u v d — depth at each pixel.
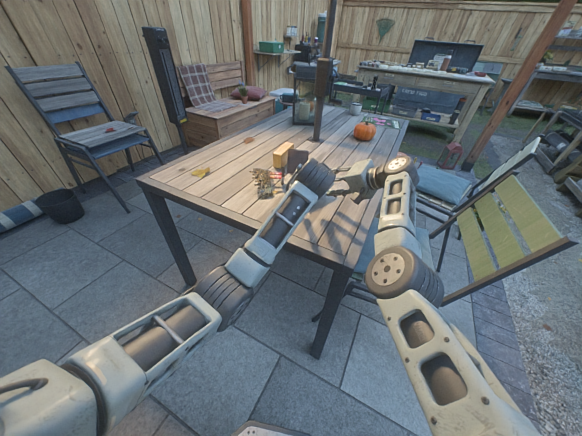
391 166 0.563
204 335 0.358
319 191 0.461
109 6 1.796
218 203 0.790
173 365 0.308
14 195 1.677
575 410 0.996
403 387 1.024
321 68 1.048
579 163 2.413
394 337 0.296
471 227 0.908
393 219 0.451
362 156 1.161
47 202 1.672
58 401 0.186
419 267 0.333
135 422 0.886
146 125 2.357
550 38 1.925
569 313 1.355
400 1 5.092
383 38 5.606
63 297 1.257
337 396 0.985
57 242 1.553
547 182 2.655
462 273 1.545
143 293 1.302
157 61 1.912
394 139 1.377
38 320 1.156
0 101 1.478
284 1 3.633
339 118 1.646
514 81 2.166
